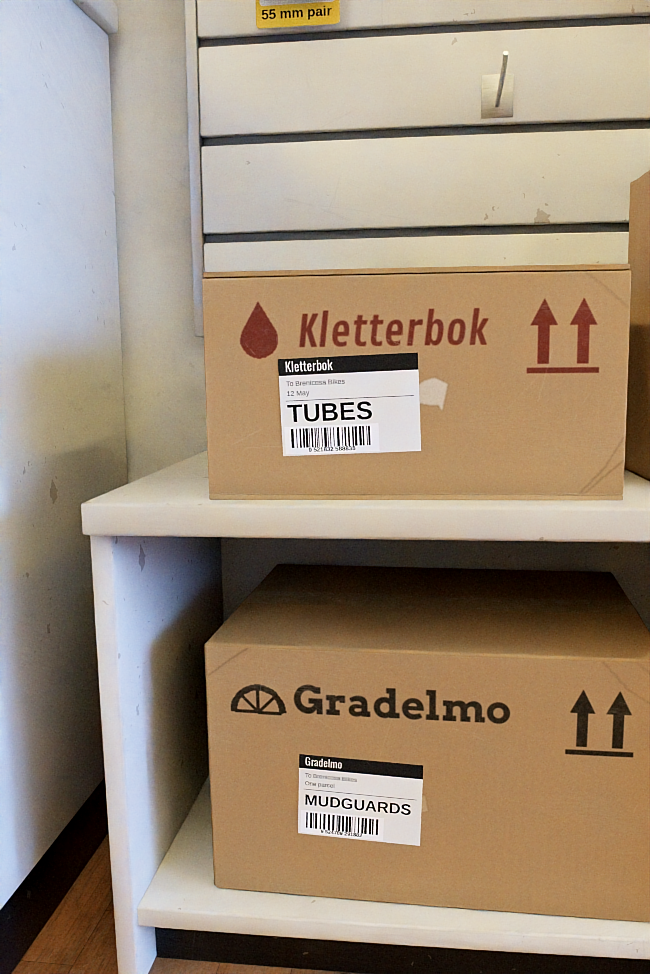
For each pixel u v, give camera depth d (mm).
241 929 702
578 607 780
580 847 677
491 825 686
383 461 630
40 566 777
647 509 591
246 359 628
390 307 613
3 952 727
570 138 867
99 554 661
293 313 619
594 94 857
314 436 631
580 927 677
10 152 714
